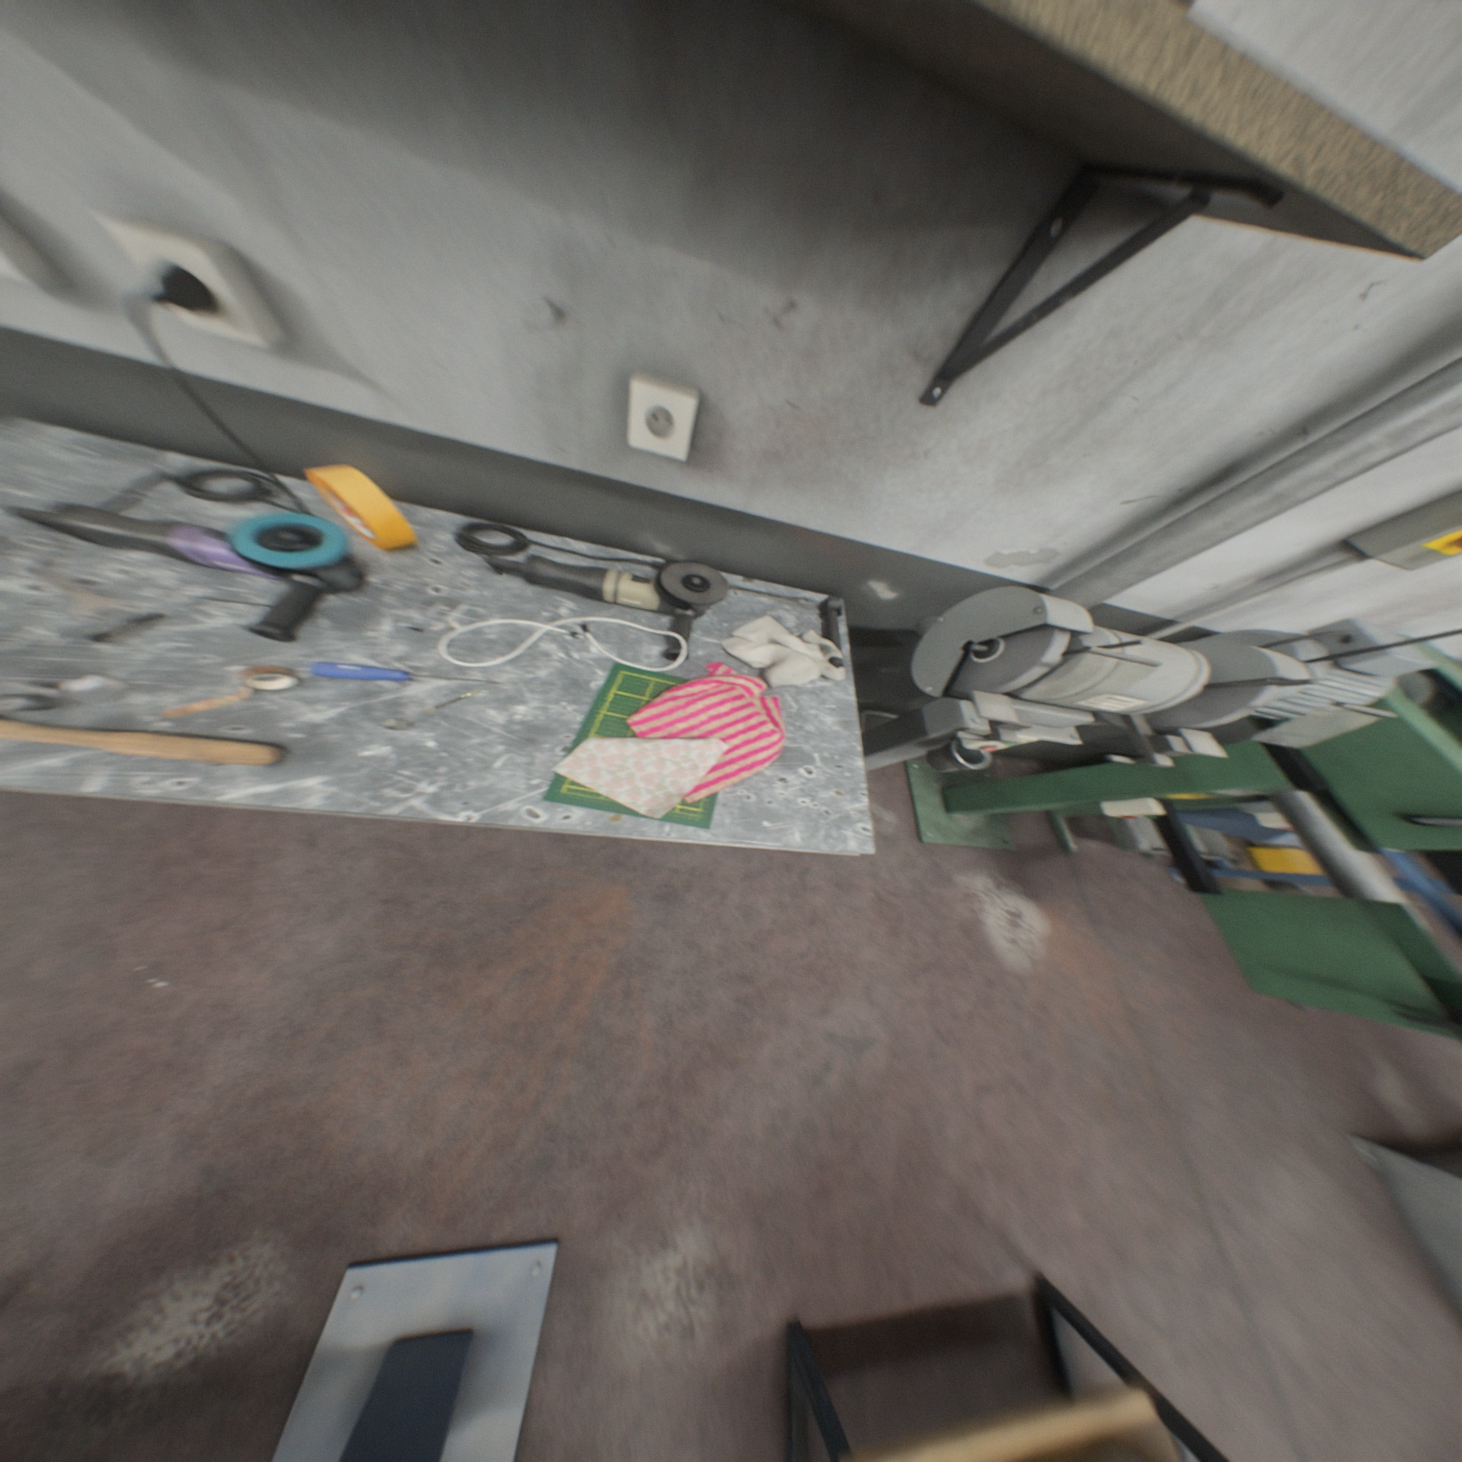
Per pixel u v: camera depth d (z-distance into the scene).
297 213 0.357
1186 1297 0.976
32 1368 0.605
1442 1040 1.582
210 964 0.874
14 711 0.375
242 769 0.395
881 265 0.362
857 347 0.421
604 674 0.561
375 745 0.437
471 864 1.094
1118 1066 1.227
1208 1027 1.368
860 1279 0.860
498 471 0.596
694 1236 0.836
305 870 1.000
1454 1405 0.991
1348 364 0.405
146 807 0.990
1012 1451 0.660
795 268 0.367
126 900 0.895
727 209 0.336
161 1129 0.746
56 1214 0.676
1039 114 0.240
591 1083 0.921
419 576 0.573
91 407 0.545
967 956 1.295
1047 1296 0.899
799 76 0.277
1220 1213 1.087
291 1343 0.666
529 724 0.494
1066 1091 1.155
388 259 0.381
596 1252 0.793
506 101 0.294
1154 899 1.606
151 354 0.476
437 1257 0.738
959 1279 0.897
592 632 0.596
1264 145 0.172
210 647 0.450
